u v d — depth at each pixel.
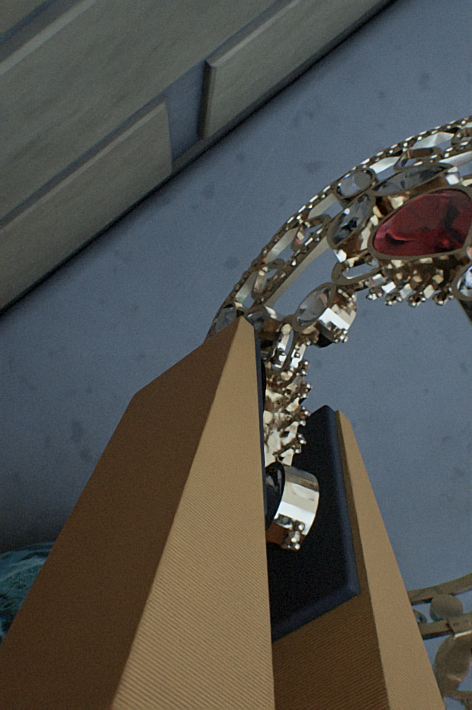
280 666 0.103
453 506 0.261
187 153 0.267
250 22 0.192
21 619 0.085
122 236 0.256
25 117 0.137
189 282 0.257
